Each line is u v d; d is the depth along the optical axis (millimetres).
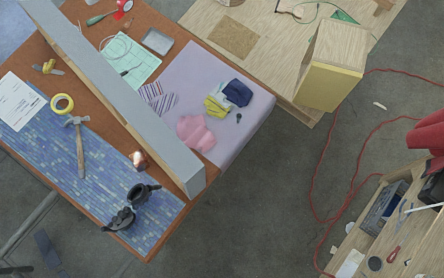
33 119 2067
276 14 2423
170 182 1989
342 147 2971
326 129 3007
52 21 1657
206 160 2022
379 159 2950
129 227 1916
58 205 2830
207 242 2775
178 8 3269
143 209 1951
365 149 2969
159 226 1930
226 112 2067
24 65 2149
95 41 2193
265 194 2870
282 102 2403
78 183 1981
